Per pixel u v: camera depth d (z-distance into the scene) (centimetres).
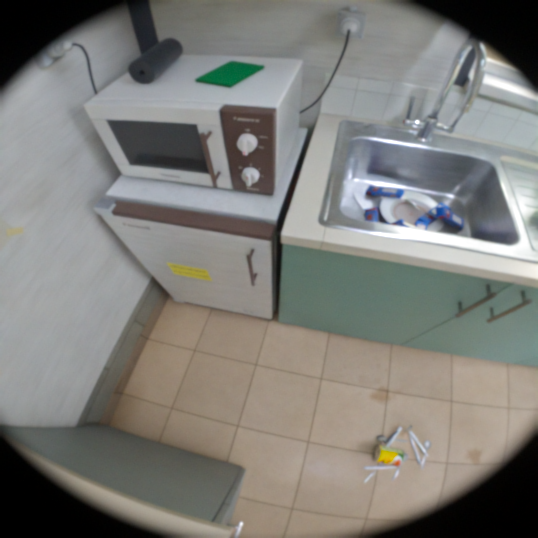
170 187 79.4
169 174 76.3
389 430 112.9
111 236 96.3
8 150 53.5
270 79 62.6
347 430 113.7
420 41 64.3
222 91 59.4
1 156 52.4
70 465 54.9
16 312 65.0
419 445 108.0
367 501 97.2
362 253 61.4
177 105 56.6
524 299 61.3
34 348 72.3
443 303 78.0
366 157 87.6
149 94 60.0
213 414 118.3
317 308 103.6
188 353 133.6
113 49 71.7
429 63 69.0
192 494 61.4
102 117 62.1
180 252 89.0
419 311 86.4
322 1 60.9
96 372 102.2
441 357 129.8
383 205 86.5
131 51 78.9
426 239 60.0
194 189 78.7
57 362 81.8
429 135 78.7
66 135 67.7
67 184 72.7
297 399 121.5
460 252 58.4
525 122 73.4
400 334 109.8
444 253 58.3
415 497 96.4
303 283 86.6
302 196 68.3
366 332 116.5
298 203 67.0
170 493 58.2
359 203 88.2
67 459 58.1
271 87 60.0
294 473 104.8
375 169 90.6
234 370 129.0
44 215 68.0
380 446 104.6
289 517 94.9
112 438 93.6
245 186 74.1
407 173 88.9
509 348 99.6
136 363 130.5
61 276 78.1
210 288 113.6
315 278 81.7
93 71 68.4
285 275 84.3
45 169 64.7
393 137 82.0
